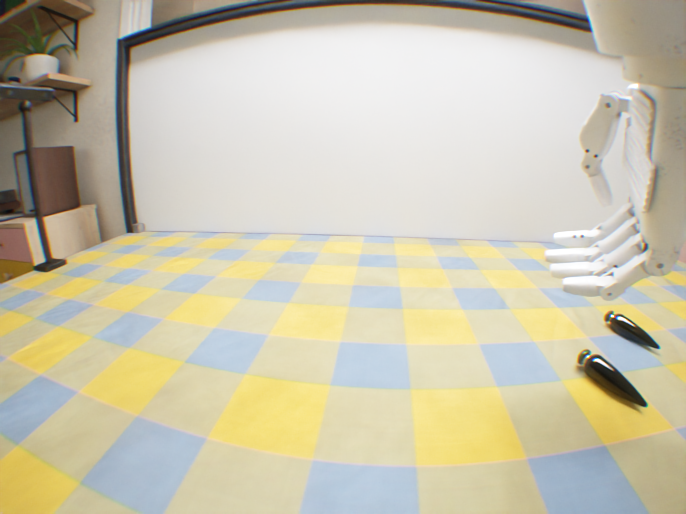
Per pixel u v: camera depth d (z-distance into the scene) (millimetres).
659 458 128
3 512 88
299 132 694
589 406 194
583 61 553
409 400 233
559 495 128
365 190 719
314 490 152
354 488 154
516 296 414
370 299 421
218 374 257
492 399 224
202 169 744
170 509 124
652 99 93
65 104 952
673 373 203
